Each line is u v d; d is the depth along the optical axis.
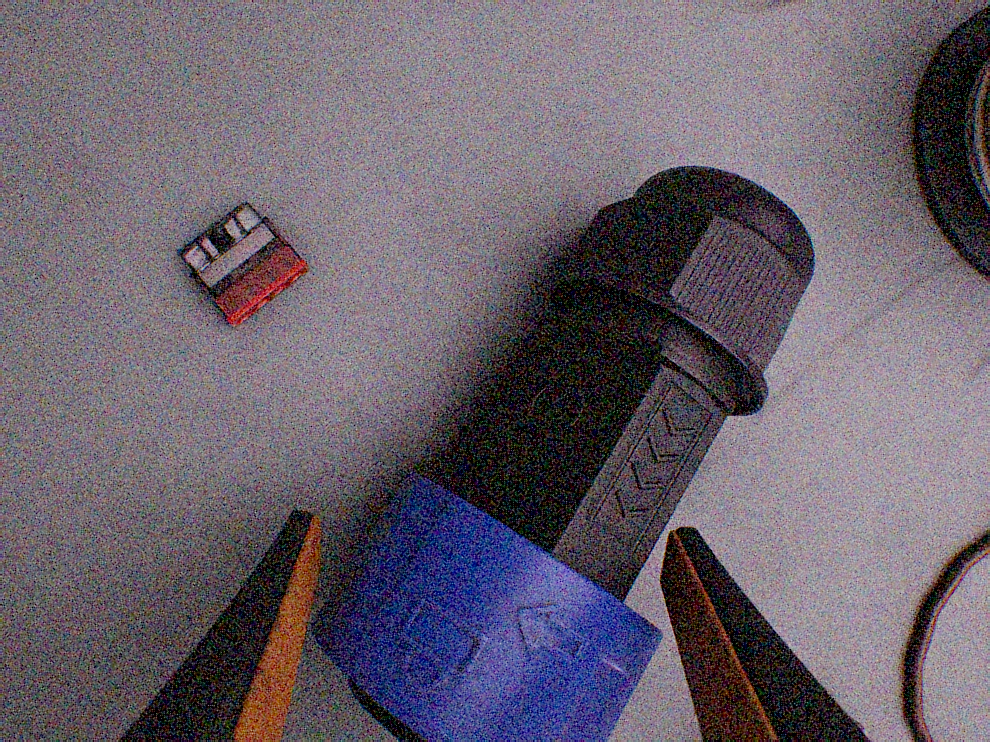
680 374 0.121
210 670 0.087
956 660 0.173
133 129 0.149
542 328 0.136
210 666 0.088
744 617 0.103
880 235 0.175
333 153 0.155
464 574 0.109
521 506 0.119
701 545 0.120
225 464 0.149
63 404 0.144
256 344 0.151
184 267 0.149
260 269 0.146
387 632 0.109
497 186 0.160
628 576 0.117
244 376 0.150
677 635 0.119
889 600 0.171
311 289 0.153
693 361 0.125
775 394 0.169
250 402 0.150
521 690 0.105
